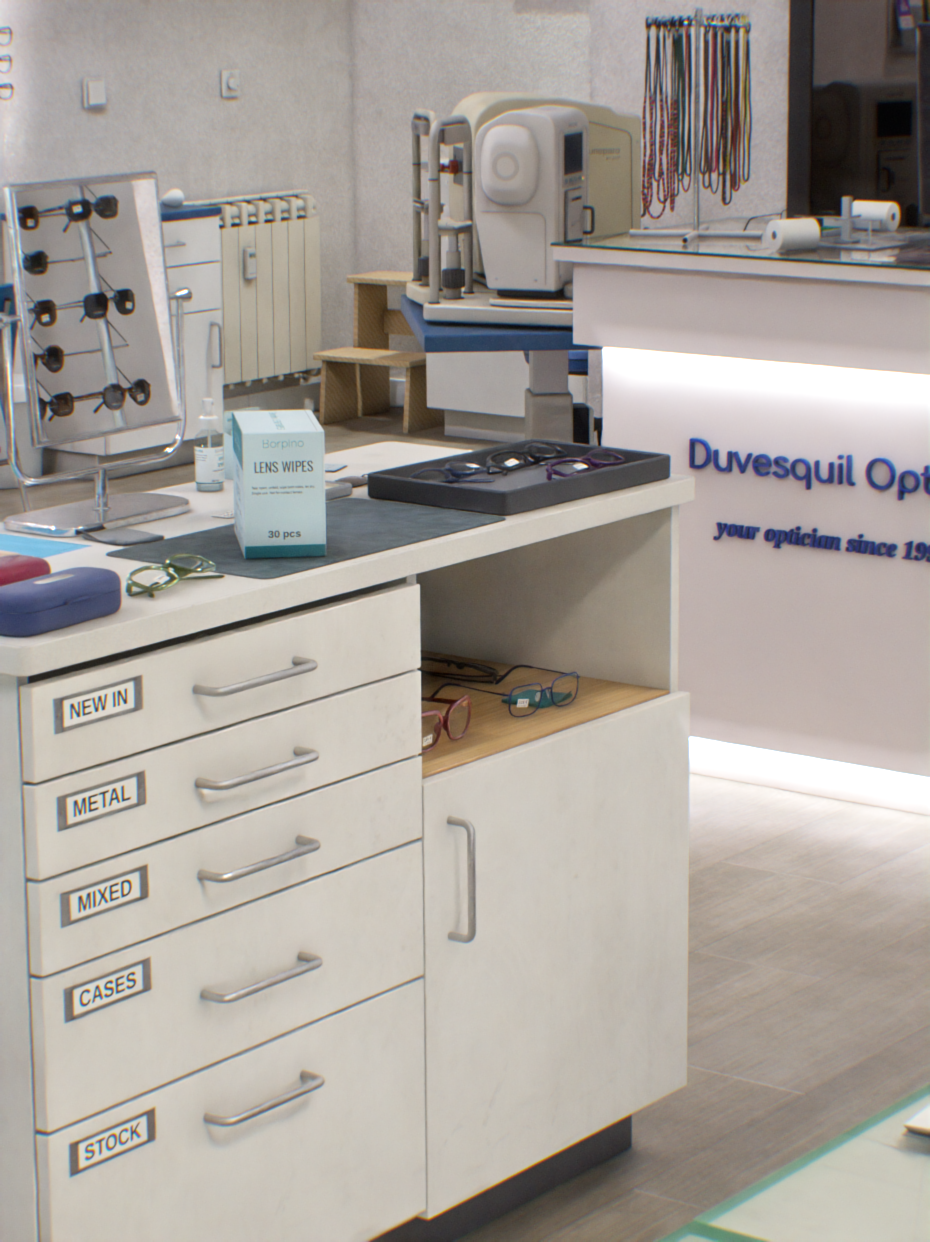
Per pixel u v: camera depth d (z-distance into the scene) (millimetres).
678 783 4112
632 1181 4142
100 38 9652
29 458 9244
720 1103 4412
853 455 5740
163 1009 3362
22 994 3228
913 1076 4509
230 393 10323
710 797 5946
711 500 5941
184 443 9636
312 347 10465
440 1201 3806
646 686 4129
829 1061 4570
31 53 9430
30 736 3159
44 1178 3259
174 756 3327
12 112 9399
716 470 5923
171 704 3313
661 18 5893
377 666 3581
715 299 5812
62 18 9514
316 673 3496
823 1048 4623
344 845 3574
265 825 3459
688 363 5919
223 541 3644
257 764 3435
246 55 10184
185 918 3372
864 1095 4438
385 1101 3694
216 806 3390
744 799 5930
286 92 10359
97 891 3257
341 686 3534
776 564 5879
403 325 10532
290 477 3527
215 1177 3465
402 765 3641
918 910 5261
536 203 6913
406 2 10425
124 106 9770
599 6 7717
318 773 3521
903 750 5784
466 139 7120
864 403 5707
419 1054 3736
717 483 5926
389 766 3624
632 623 4125
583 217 7050
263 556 3542
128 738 3267
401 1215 3747
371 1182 3692
